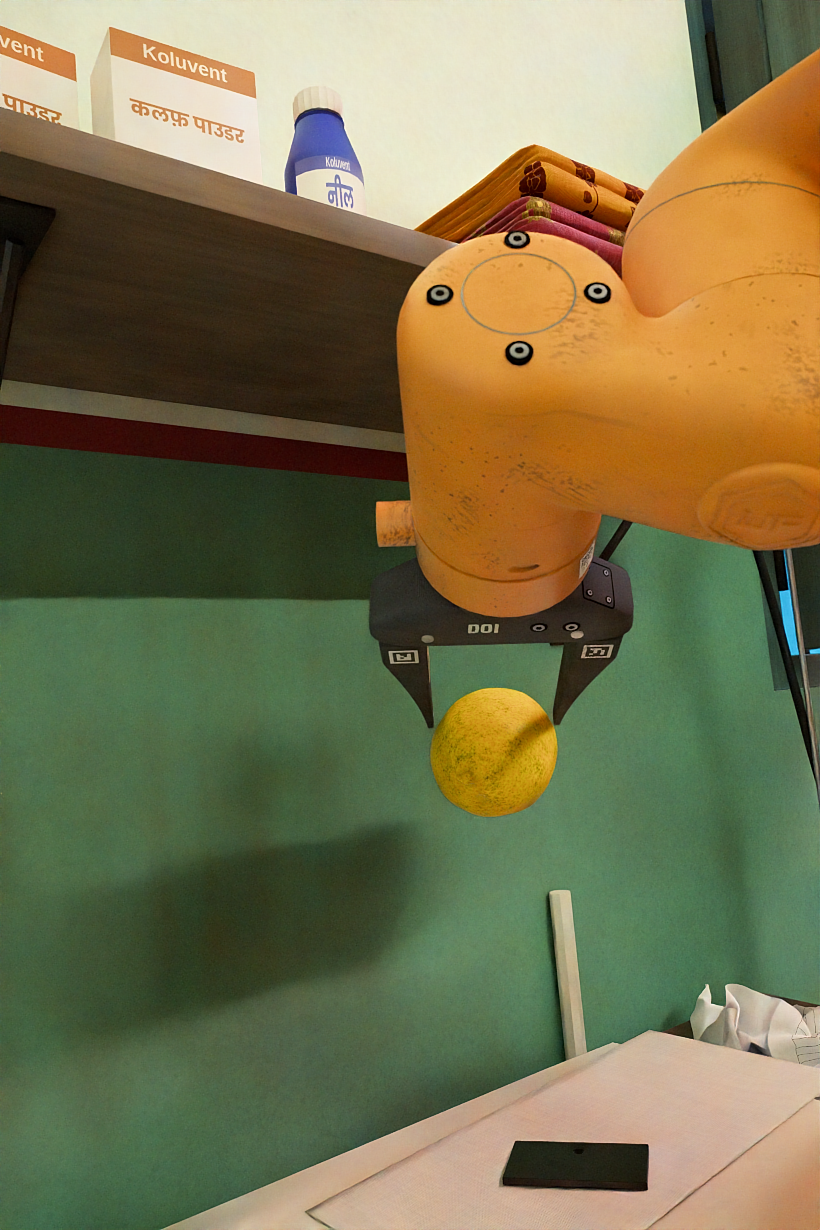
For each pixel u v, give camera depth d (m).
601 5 1.009
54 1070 0.539
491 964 0.737
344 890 0.668
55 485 0.587
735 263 0.271
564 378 0.259
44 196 0.385
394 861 0.697
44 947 0.545
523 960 0.757
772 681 1.020
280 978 0.630
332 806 0.672
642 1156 0.527
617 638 0.440
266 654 0.658
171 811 0.601
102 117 0.503
